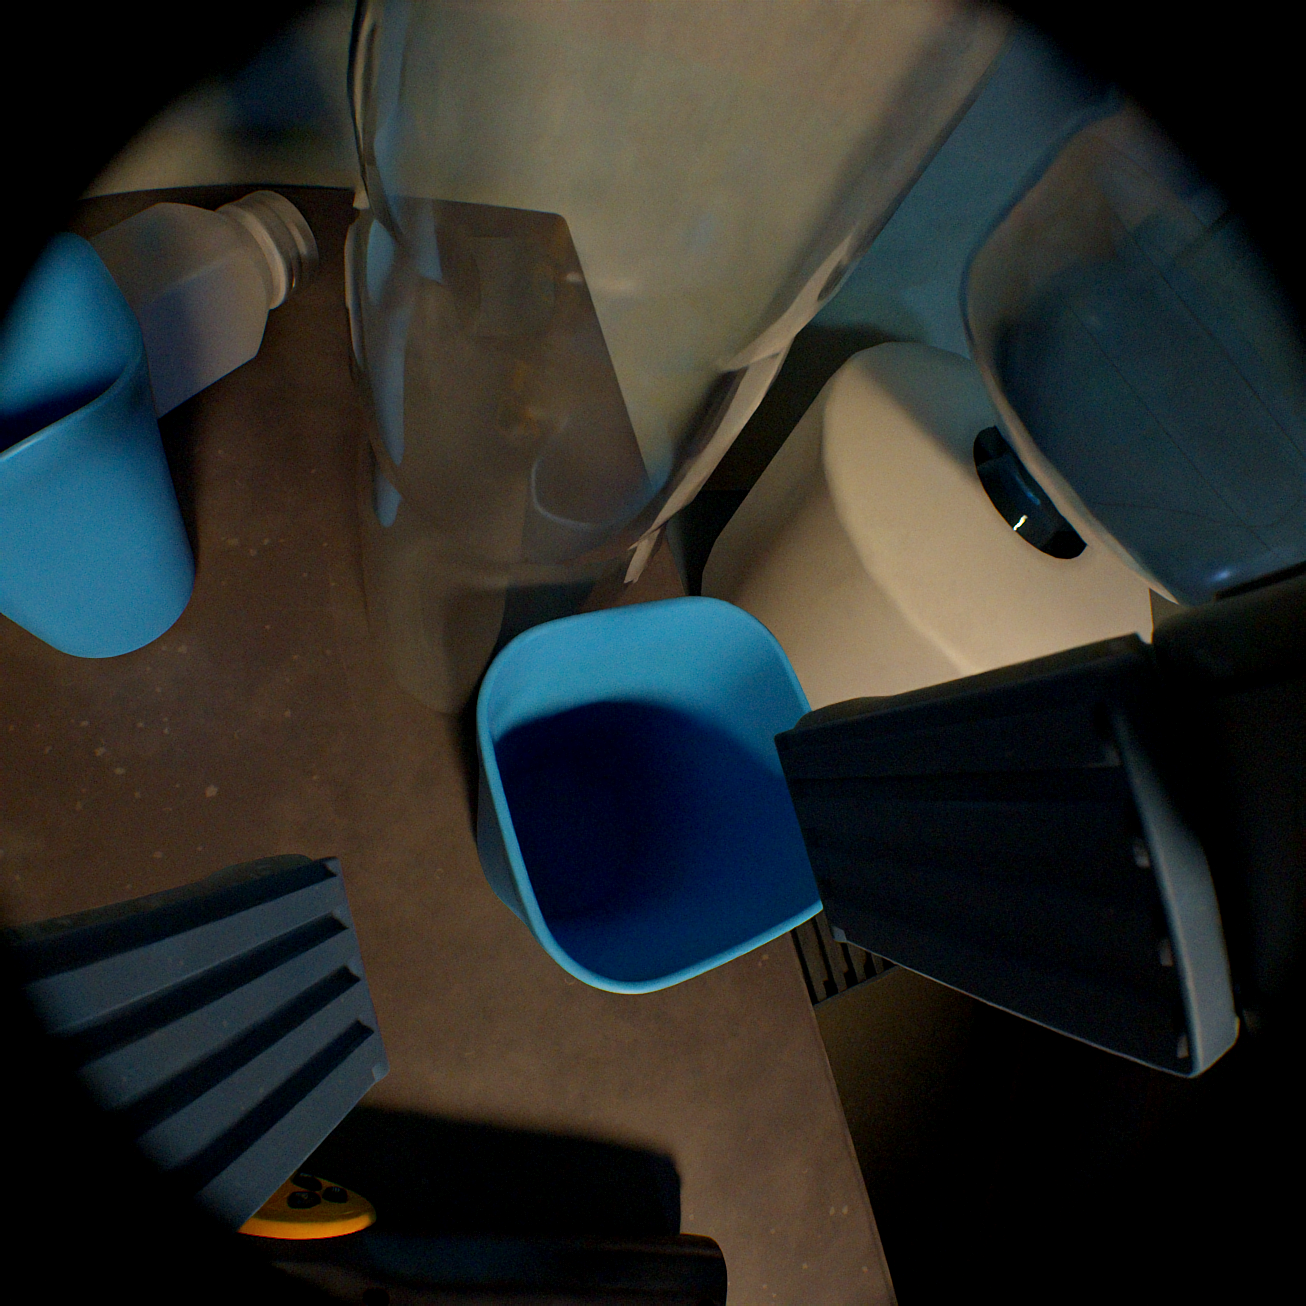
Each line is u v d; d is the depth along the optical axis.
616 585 0.240
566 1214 0.154
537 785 0.197
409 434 0.233
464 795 0.190
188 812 0.161
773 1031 0.195
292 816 0.171
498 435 0.247
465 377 0.253
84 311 0.122
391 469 0.225
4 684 0.153
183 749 0.167
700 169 0.352
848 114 0.337
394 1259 0.116
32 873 0.140
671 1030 0.184
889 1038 1.071
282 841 0.168
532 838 0.190
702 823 0.162
